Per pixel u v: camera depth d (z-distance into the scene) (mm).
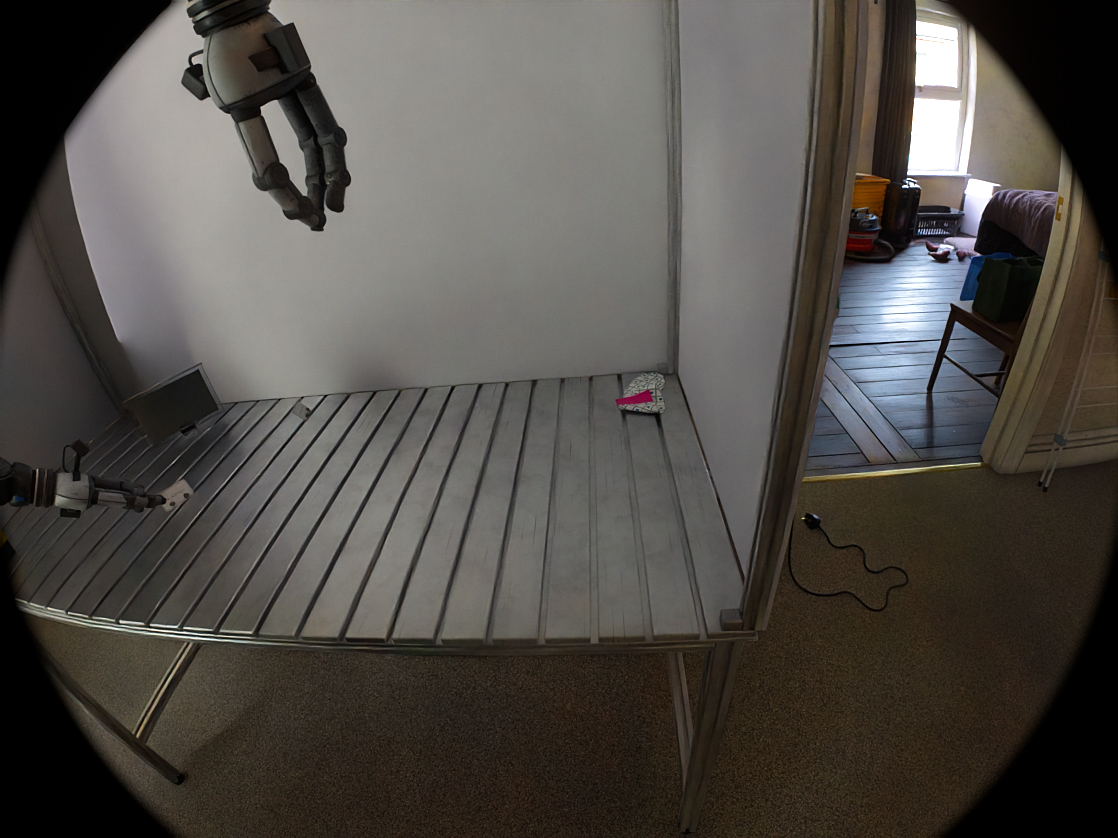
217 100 310
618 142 783
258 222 875
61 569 675
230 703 1301
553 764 1119
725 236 553
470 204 848
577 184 822
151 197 848
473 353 1008
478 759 1144
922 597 1360
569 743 1159
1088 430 1612
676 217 830
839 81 243
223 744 1195
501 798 1063
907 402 2201
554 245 881
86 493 651
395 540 679
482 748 1166
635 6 673
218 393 1094
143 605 609
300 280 937
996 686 1092
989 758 944
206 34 288
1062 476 1661
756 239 444
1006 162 4305
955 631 1250
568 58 718
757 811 977
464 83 743
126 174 822
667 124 758
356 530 703
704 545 614
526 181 823
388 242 890
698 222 692
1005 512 1572
